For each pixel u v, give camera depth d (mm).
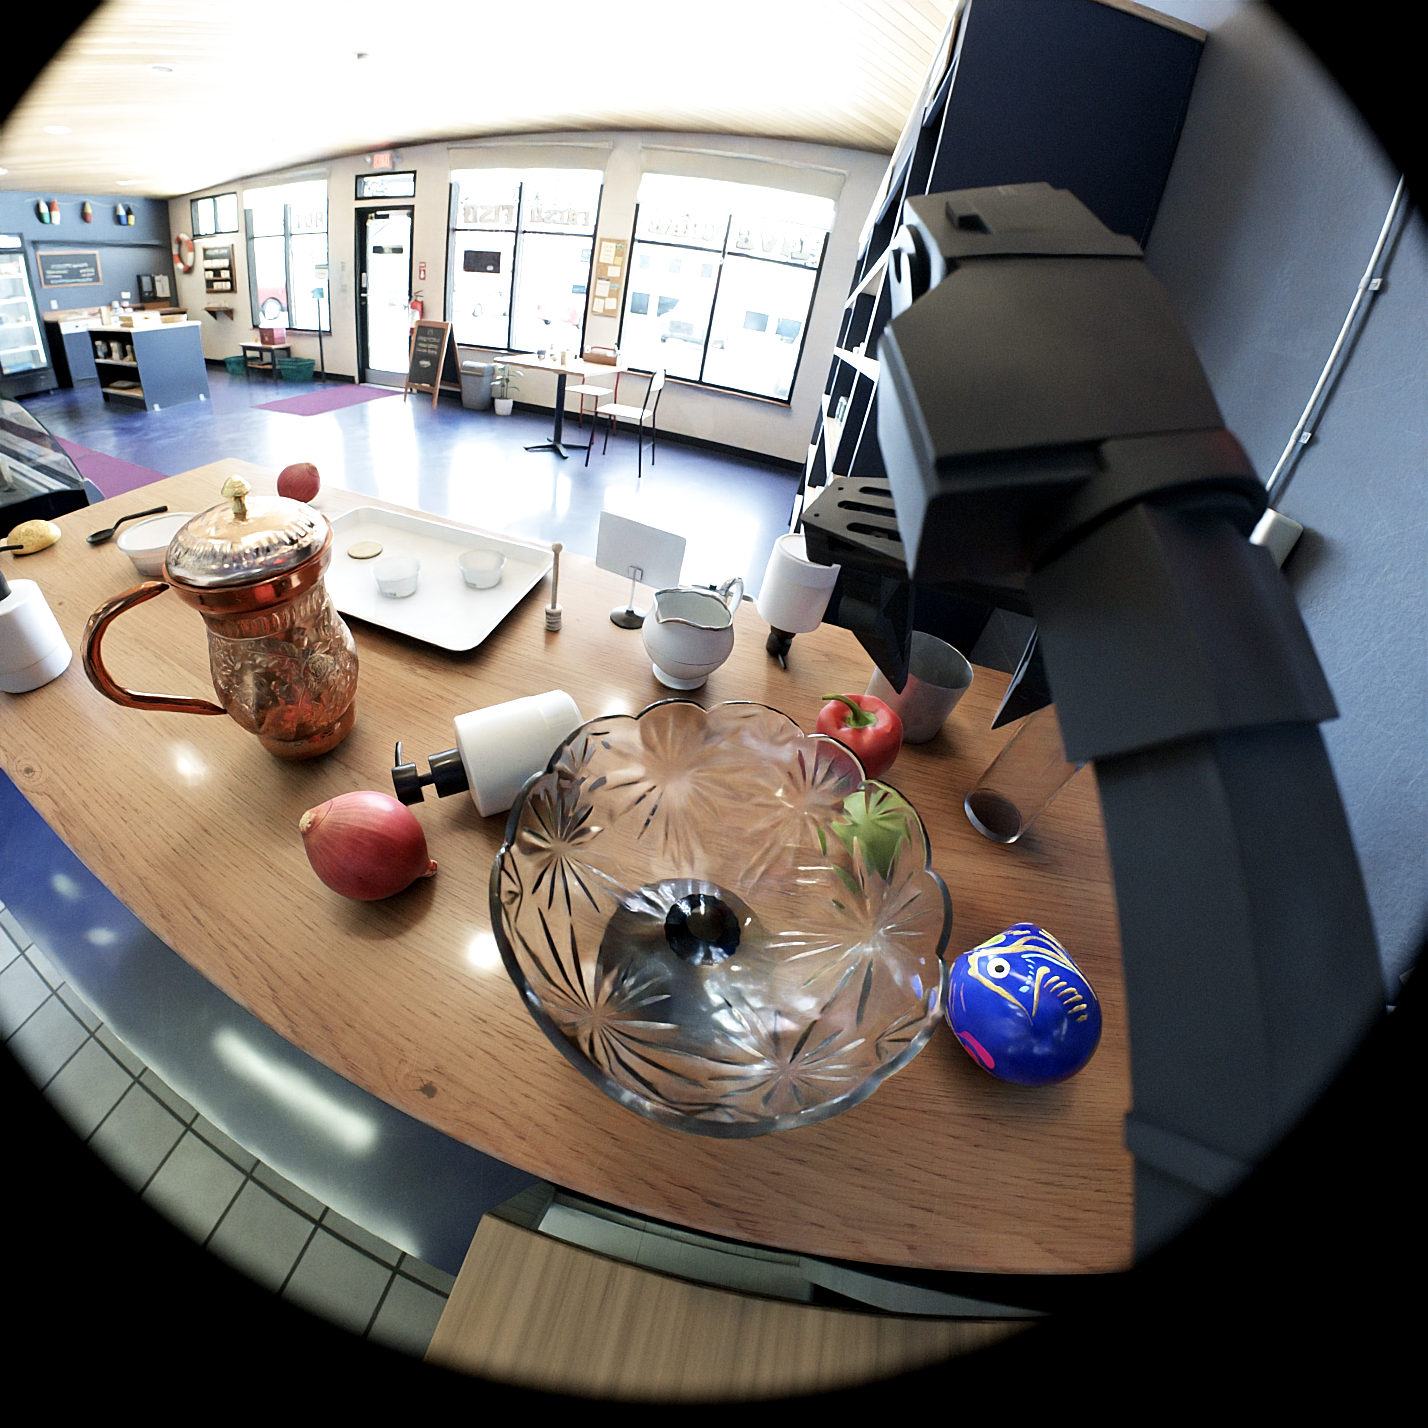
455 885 296
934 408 79
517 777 323
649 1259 444
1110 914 327
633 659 545
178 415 3700
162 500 647
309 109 2859
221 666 273
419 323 4644
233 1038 631
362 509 697
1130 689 58
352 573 576
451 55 2295
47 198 3389
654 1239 469
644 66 2458
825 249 3780
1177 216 491
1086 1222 147
